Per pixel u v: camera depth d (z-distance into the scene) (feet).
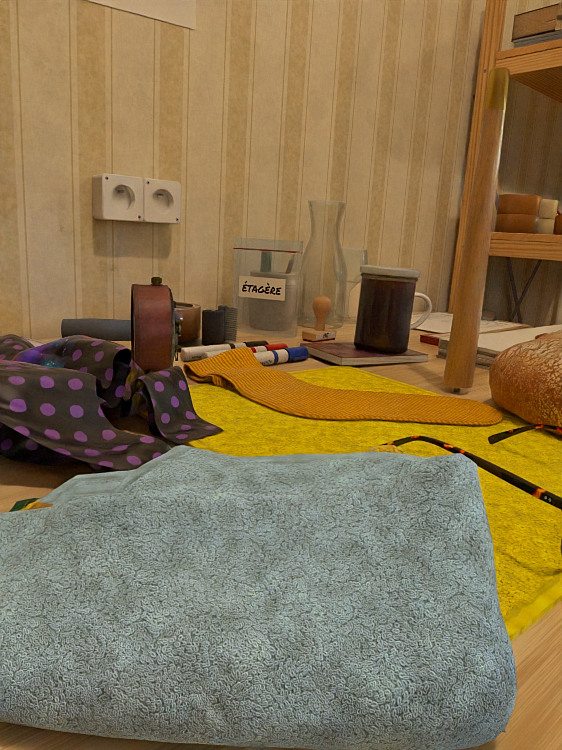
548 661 0.732
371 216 4.047
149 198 2.763
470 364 2.024
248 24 3.040
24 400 1.156
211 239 3.206
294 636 0.570
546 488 1.245
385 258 4.256
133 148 2.783
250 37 3.067
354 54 3.590
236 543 0.661
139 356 1.858
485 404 1.849
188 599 0.608
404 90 3.975
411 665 0.544
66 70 2.494
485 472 1.318
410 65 3.957
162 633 0.580
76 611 0.604
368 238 4.079
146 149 2.829
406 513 0.659
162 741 0.565
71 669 0.565
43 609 0.610
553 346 1.655
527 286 5.652
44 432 1.146
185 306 2.850
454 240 4.808
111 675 0.559
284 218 3.522
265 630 0.576
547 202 4.629
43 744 0.571
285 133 3.376
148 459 1.187
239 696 0.543
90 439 1.213
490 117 1.833
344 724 0.533
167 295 1.896
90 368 1.394
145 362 1.885
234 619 0.587
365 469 0.792
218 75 2.995
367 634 0.566
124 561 0.651
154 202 2.836
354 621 0.577
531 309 6.078
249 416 1.633
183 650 0.567
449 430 1.607
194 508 0.692
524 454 1.449
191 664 0.560
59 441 1.151
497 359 1.824
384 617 0.576
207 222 3.163
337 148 3.680
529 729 0.623
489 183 1.875
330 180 3.704
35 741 0.573
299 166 3.505
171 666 0.560
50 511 0.741
